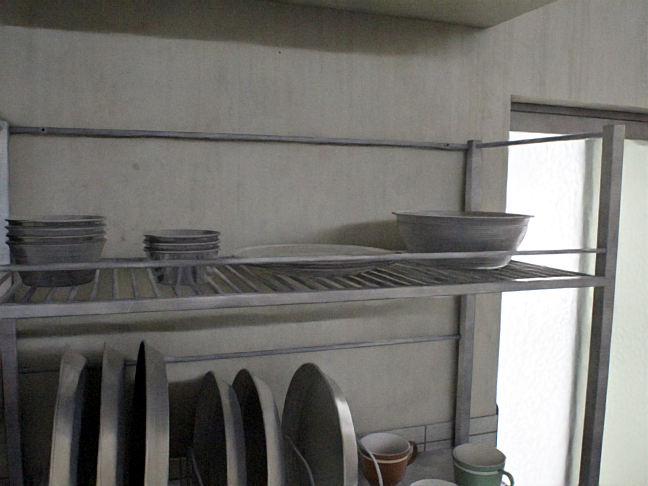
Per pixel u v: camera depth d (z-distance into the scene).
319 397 0.771
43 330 0.763
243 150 0.828
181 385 0.832
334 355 0.906
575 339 1.164
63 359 0.596
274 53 0.828
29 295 0.517
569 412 1.179
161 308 0.508
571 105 1.069
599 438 0.695
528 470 1.159
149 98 0.779
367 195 0.897
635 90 1.054
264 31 0.820
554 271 0.716
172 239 0.553
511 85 0.963
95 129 0.746
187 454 0.750
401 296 0.585
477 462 0.853
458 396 0.972
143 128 0.780
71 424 0.548
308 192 0.866
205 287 0.829
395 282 0.622
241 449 0.614
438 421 0.982
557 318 1.143
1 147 0.702
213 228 0.825
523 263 0.799
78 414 0.560
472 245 0.691
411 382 0.956
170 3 0.775
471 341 0.956
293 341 0.881
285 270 0.620
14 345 0.730
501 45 0.949
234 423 0.628
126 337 0.800
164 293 0.811
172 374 0.826
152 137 0.785
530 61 0.971
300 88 0.846
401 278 0.650
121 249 0.786
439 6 0.819
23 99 0.728
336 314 0.900
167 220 0.803
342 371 0.913
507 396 1.122
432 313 0.956
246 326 0.855
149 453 0.547
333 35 0.854
